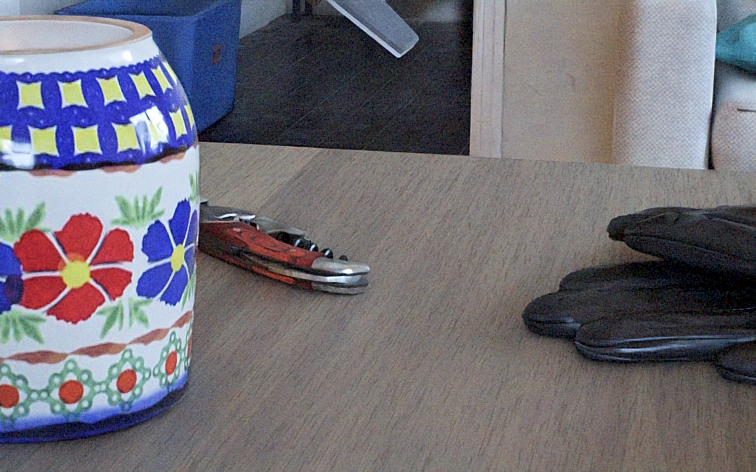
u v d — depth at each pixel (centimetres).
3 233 38.4
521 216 62.9
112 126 39.1
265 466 39.4
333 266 52.6
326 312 51.0
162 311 41.4
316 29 649.6
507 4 357.4
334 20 675.5
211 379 45.1
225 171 69.5
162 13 483.9
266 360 46.7
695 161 270.5
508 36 359.1
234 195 65.4
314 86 525.6
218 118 466.9
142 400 41.5
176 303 41.9
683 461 40.0
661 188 67.7
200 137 447.1
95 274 39.4
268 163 71.1
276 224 57.2
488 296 52.9
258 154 72.8
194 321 50.0
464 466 39.6
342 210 63.4
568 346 48.2
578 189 67.3
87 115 38.8
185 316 42.7
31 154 38.2
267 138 447.1
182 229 41.5
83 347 39.9
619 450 40.6
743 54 281.5
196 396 43.8
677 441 41.2
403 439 41.2
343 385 44.8
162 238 40.7
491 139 363.8
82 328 39.7
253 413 42.7
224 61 465.5
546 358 47.2
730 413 43.1
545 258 57.3
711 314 47.6
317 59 577.9
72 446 40.3
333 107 491.6
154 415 42.0
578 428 42.0
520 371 46.1
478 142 364.7
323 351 47.5
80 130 38.7
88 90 39.0
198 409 42.9
